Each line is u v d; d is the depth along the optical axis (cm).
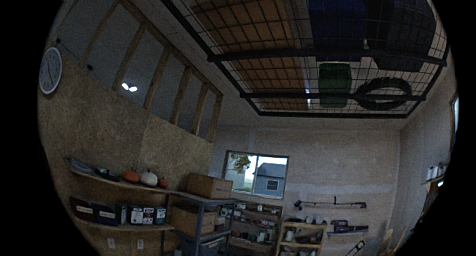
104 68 273.3
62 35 172.0
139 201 145.9
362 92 101.0
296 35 82.3
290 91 114.7
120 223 104.4
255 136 430.0
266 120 383.4
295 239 300.2
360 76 189.6
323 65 98.4
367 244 247.3
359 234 267.8
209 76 251.9
